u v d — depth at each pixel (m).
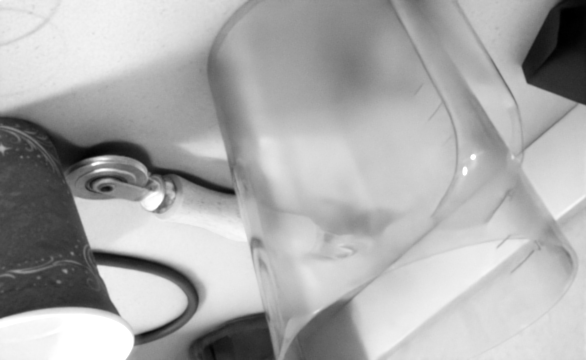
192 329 0.655
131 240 0.534
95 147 0.454
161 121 0.453
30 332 0.419
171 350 0.673
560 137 0.560
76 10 0.378
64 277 0.369
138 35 0.400
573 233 0.558
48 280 0.364
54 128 0.434
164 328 0.633
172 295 0.604
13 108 0.415
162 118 0.451
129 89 0.427
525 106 0.540
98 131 0.445
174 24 0.401
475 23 0.462
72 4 0.375
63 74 0.406
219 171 0.503
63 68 0.403
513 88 0.520
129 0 0.382
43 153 0.414
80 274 0.376
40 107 0.419
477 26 0.464
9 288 0.358
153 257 0.557
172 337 0.656
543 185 0.566
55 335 0.420
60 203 0.398
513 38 0.481
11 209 0.383
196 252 0.567
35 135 0.418
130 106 0.437
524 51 0.494
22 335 0.418
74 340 0.416
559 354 0.557
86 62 0.404
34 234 0.377
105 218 0.508
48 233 0.381
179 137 0.467
